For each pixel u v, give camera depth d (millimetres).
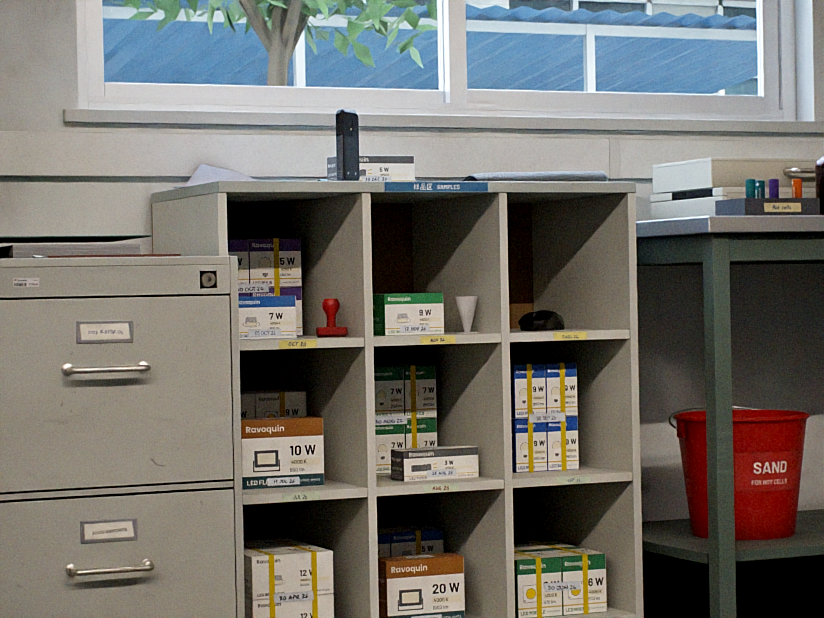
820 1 4410
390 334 3614
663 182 4066
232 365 3277
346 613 3664
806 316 4396
